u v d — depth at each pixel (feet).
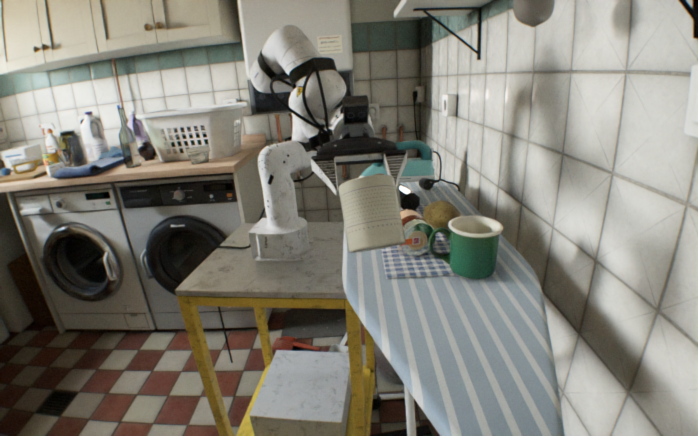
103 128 6.984
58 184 5.218
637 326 1.595
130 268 5.917
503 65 2.988
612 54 1.648
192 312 2.759
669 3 1.223
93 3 5.228
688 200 1.282
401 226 1.639
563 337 2.284
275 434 3.456
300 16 5.133
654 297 1.482
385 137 6.947
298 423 3.355
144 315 6.266
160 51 6.451
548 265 2.467
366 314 1.840
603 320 1.863
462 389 1.340
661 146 1.402
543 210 2.502
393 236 1.579
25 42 5.417
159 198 5.451
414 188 3.847
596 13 1.721
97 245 5.604
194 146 5.608
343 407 3.444
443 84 5.032
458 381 1.379
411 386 1.416
